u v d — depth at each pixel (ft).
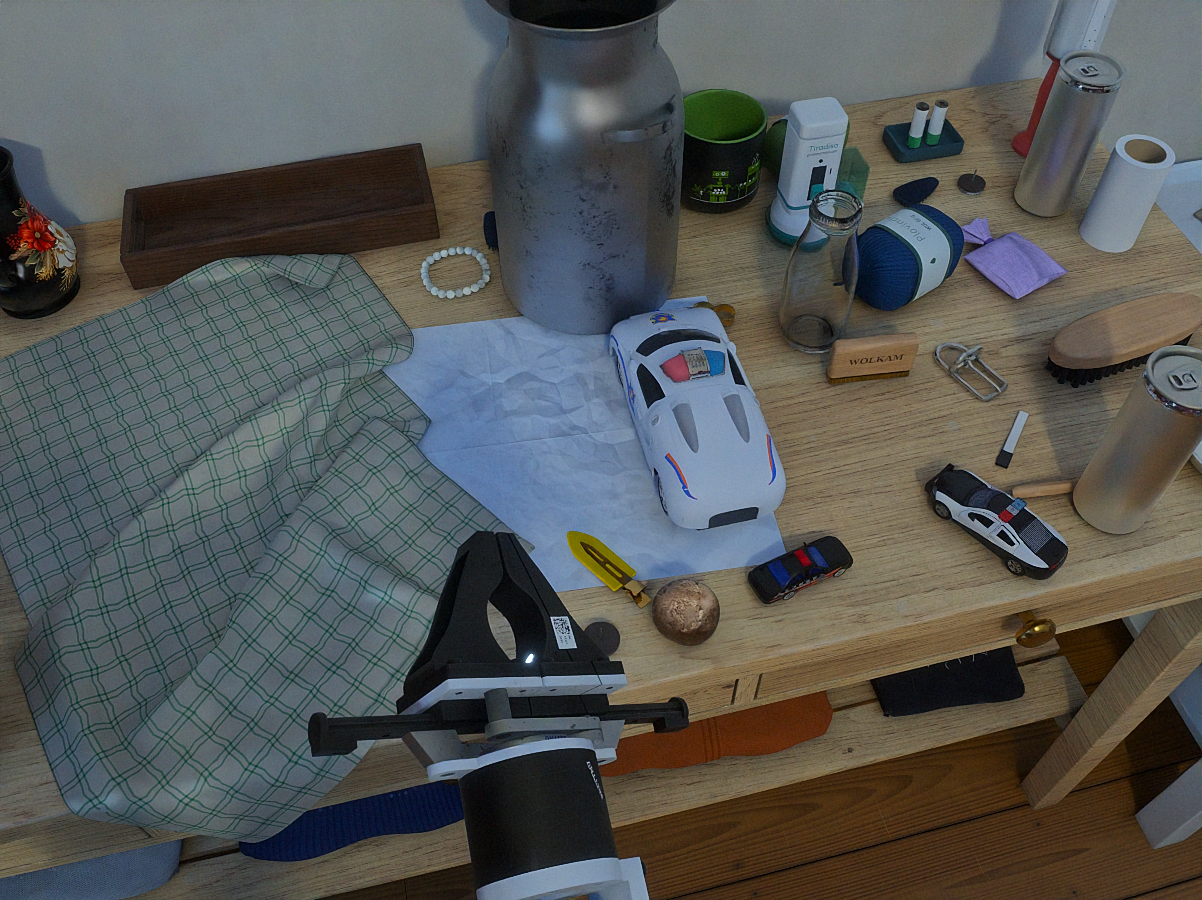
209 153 3.457
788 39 3.646
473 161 3.661
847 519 2.690
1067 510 2.698
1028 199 3.406
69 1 2.971
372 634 2.490
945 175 3.580
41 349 3.102
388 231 3.326
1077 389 2.960
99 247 3.401
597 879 1.238
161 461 2.828
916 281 3.052
